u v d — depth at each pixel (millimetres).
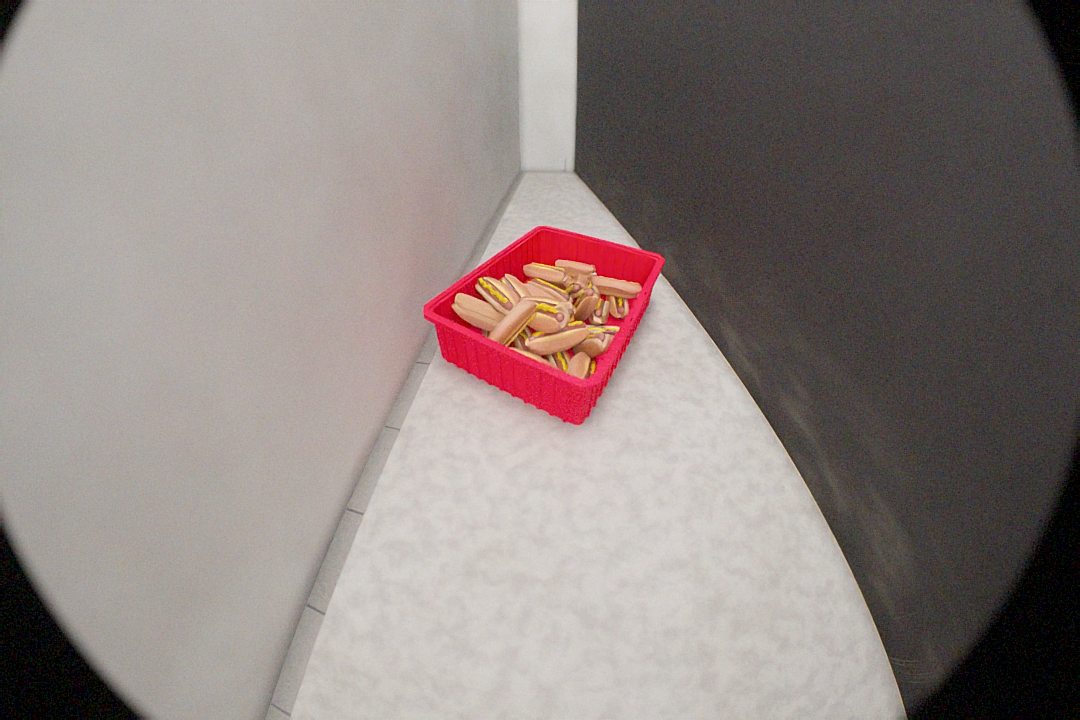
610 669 285
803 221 516
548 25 1777
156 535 151
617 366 809
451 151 976
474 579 415
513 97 1864
